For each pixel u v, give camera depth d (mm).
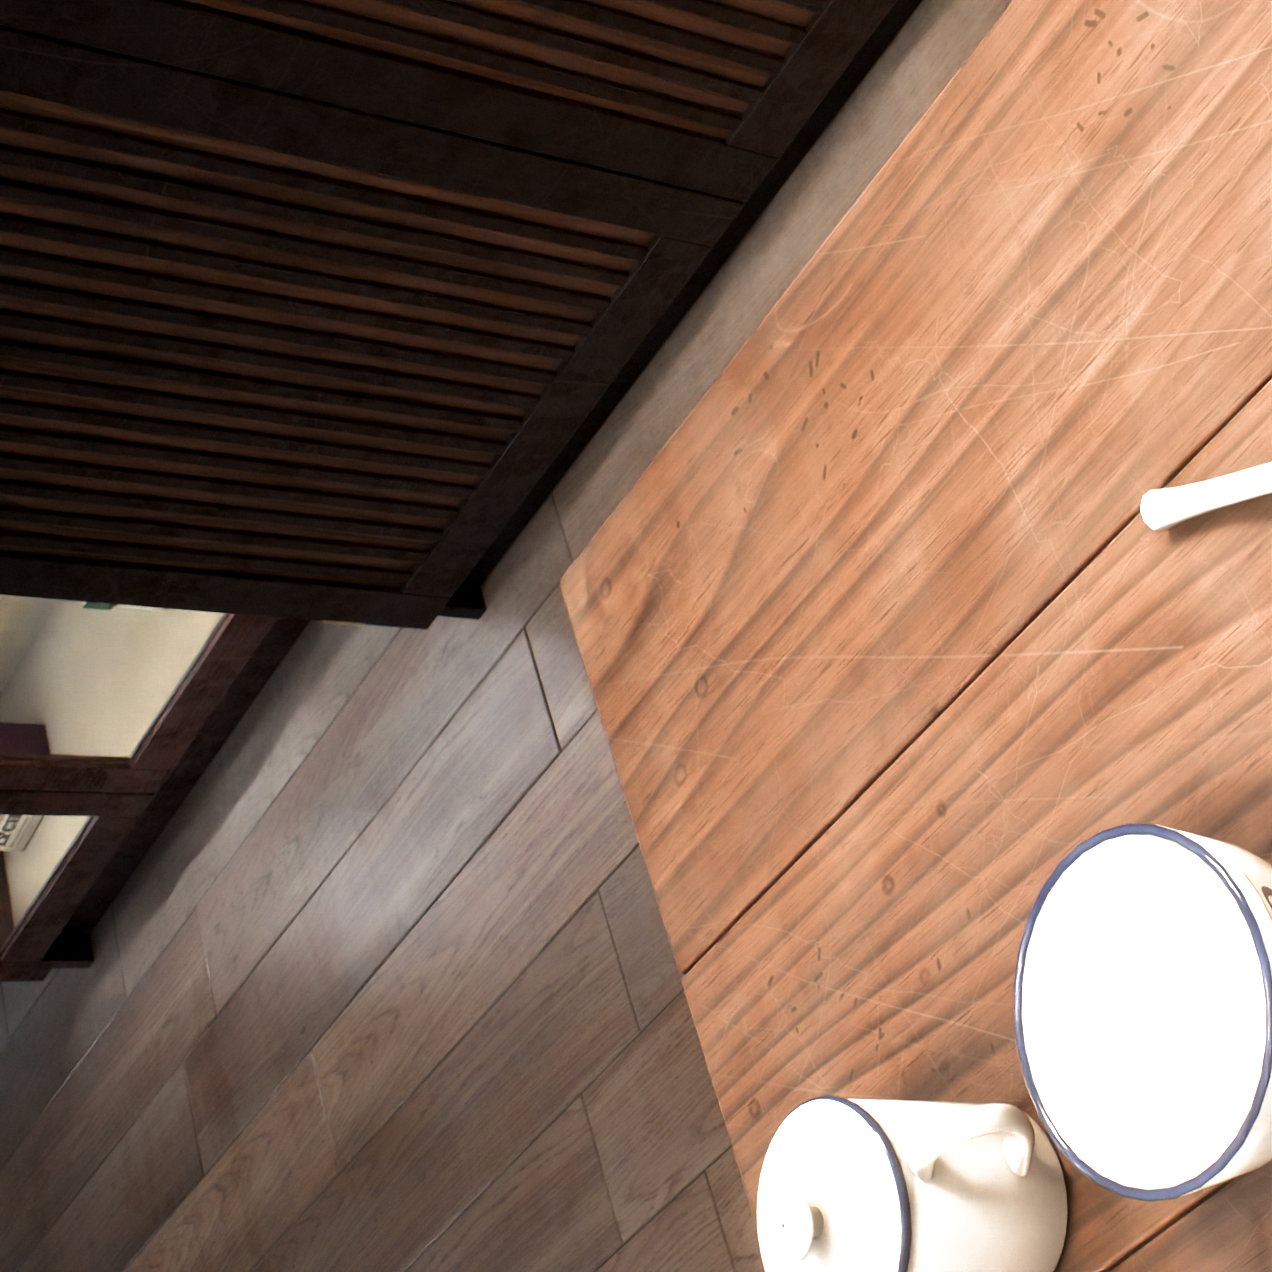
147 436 2067
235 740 2906
